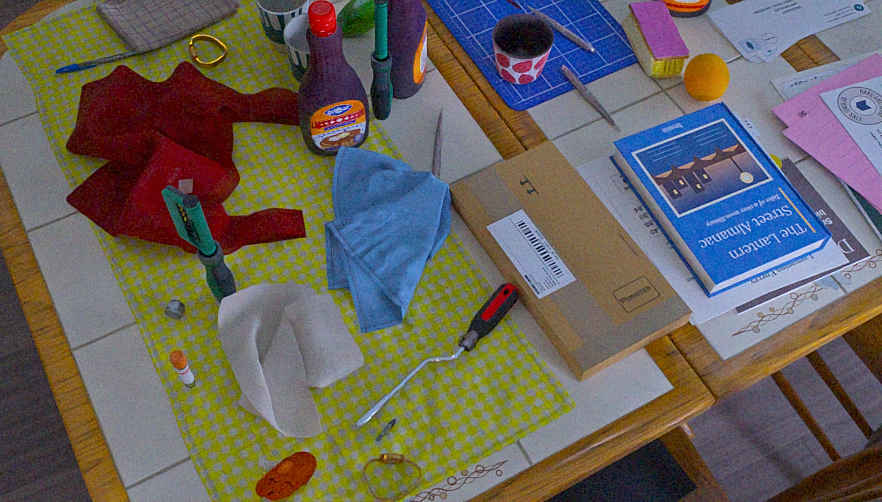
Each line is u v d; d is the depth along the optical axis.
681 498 1.371
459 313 1.186
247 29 1.449
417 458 1.083
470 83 1.396
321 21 1.122
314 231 1.250
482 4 1.481
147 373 1.139
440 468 1.077
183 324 1.174
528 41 1.400
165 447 1.089
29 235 1.244
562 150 1.330
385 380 1.135
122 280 1.207
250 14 1.467
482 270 1.222
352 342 1.156
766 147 1.331
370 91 1.311
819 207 1.276
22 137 1.332
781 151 1.327
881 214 1.262
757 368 1.150
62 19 1.457
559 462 1.084
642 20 1.403
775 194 1.237
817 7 1.480
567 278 1.180
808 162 1.323
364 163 1.300
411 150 1.327
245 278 1.210
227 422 1.105
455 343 1.163
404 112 1.364
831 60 1.428
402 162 1.294
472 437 1.098
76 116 1.352
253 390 1.099
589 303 1.162
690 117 1.307
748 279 1.206
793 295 1.207
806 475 1.864
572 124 1.356
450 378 1.138
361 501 1.056
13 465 1.859
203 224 1.042
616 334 1.139
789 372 1.985
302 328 1.156
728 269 1.174
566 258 1.197
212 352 1.153
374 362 1.148
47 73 1.396
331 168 1.307
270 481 1.056
